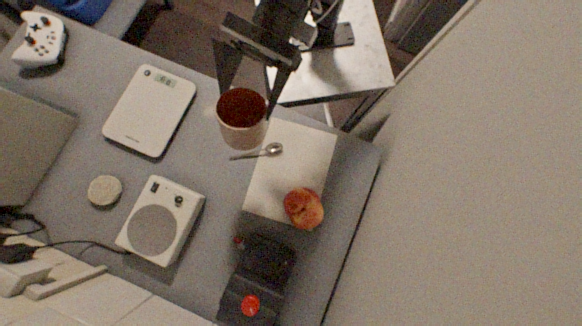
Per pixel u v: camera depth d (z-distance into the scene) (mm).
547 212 196
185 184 567
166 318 460
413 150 474
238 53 334
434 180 362
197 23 1629
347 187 570
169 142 586
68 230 544
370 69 668
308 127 596
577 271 164
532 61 278
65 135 575
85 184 564
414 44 1528
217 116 336
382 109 844
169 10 1646
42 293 387
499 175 254
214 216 554
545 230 192
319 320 515
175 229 495
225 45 290
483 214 252
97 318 391
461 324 226
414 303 295
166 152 581
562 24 261
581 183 183
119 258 534
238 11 1650
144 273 528
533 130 238
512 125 265
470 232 259
